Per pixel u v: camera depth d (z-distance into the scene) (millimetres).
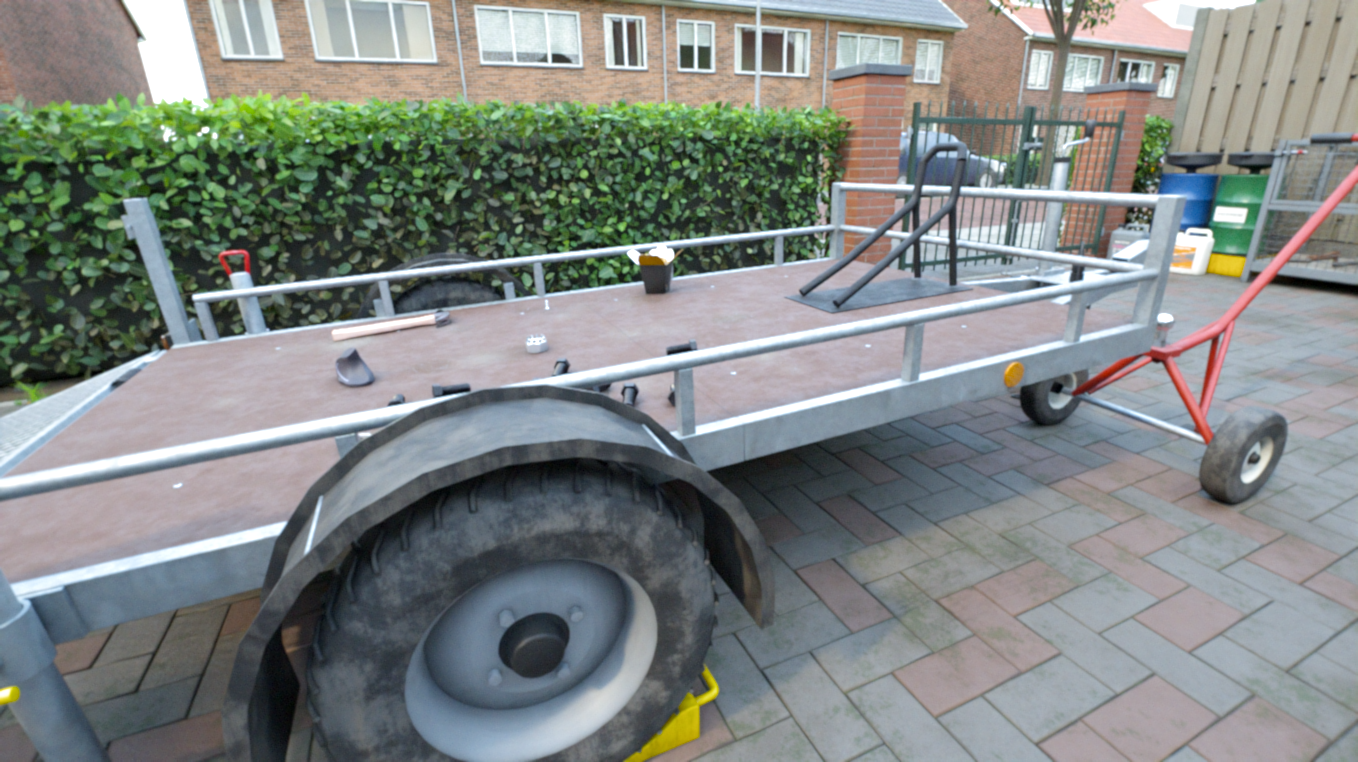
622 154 3386
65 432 1087
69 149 2350
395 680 674
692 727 921
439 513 650
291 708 744
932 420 2064
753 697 1009
